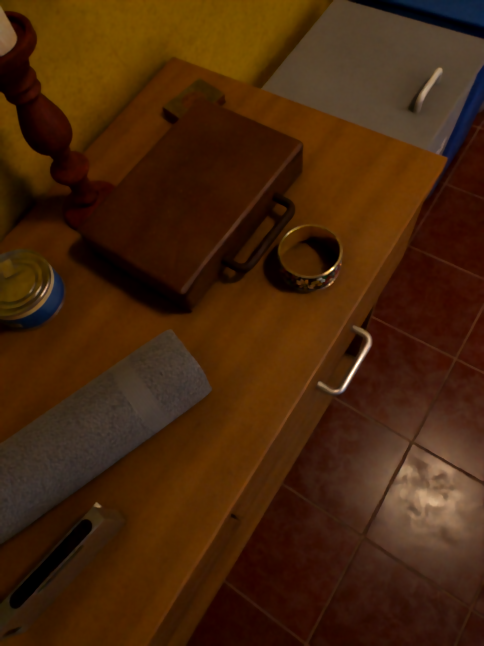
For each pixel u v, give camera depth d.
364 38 0.953
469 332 1.279
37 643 0.425
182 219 0.532
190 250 0.514
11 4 0.498
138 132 0.662
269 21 0.914
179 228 0.527
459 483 1.133
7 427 0.511
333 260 0.545
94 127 0.672
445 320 1.299
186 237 0.521
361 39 0.953
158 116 0.670
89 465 0.422
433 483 1.139
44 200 0.633
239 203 0.531
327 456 1.193
